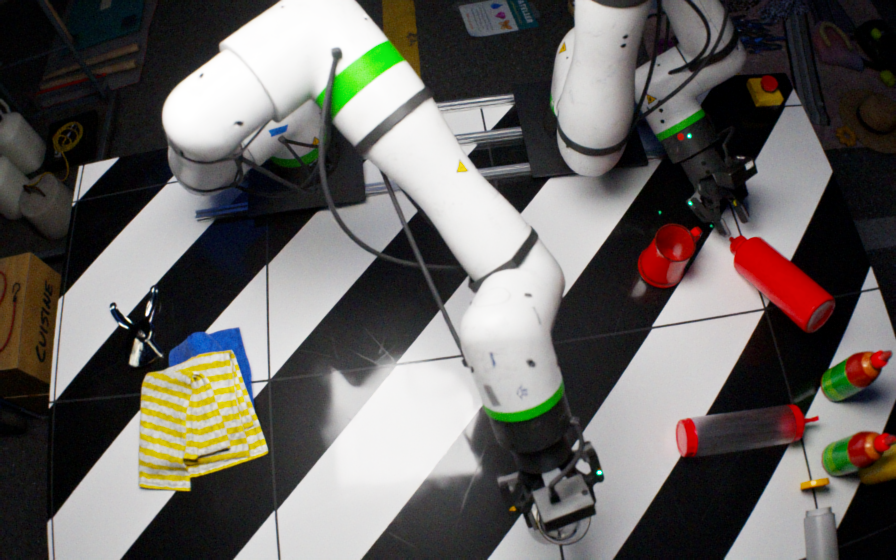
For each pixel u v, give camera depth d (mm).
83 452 1108
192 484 1080
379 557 1018
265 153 1117
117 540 1037
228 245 1278
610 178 1298
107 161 1391
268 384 1153
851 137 2216
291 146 1175
